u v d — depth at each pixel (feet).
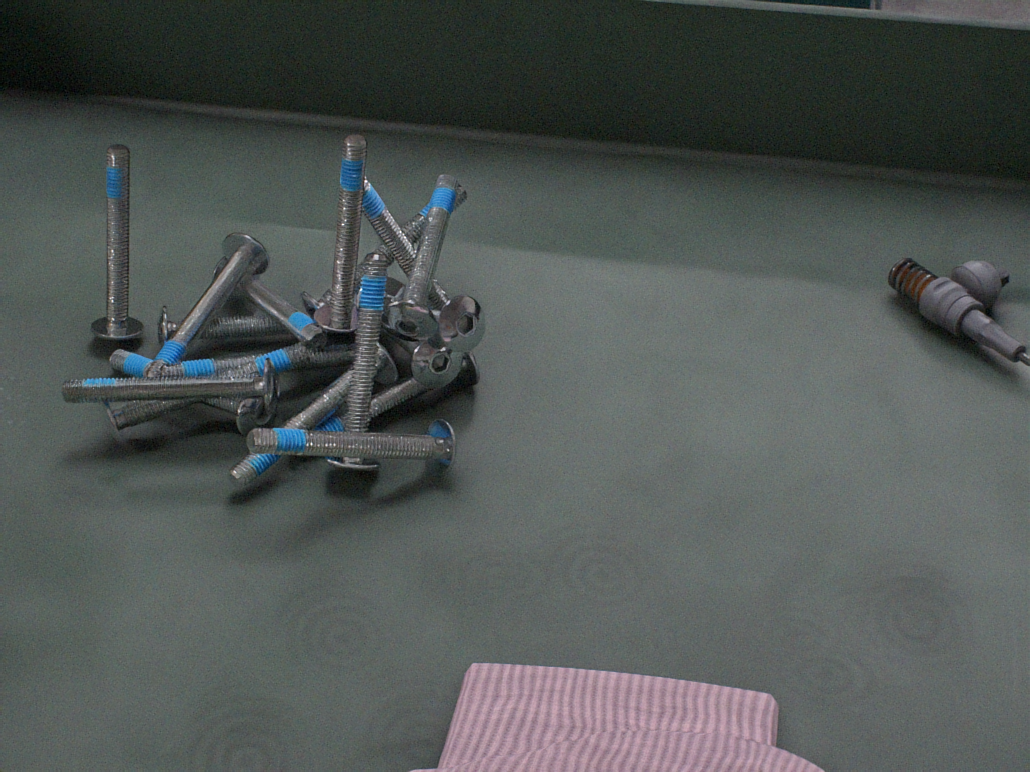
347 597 1.577
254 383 1.696
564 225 1.977
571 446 1.711
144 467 1.713
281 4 2.087
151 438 1.743
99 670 1.526
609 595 1.567
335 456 1.683
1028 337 1.804
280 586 1.590
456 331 1.697
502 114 2.096
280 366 1.731
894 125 1.994
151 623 1.564
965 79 1.949
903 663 1.497
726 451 1.697
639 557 1.599
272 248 1.967
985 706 1.460
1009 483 1.650
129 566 1.616
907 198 1.989
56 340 1.862
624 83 2.041
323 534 1.636
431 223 1.774
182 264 1.951
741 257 1.921
